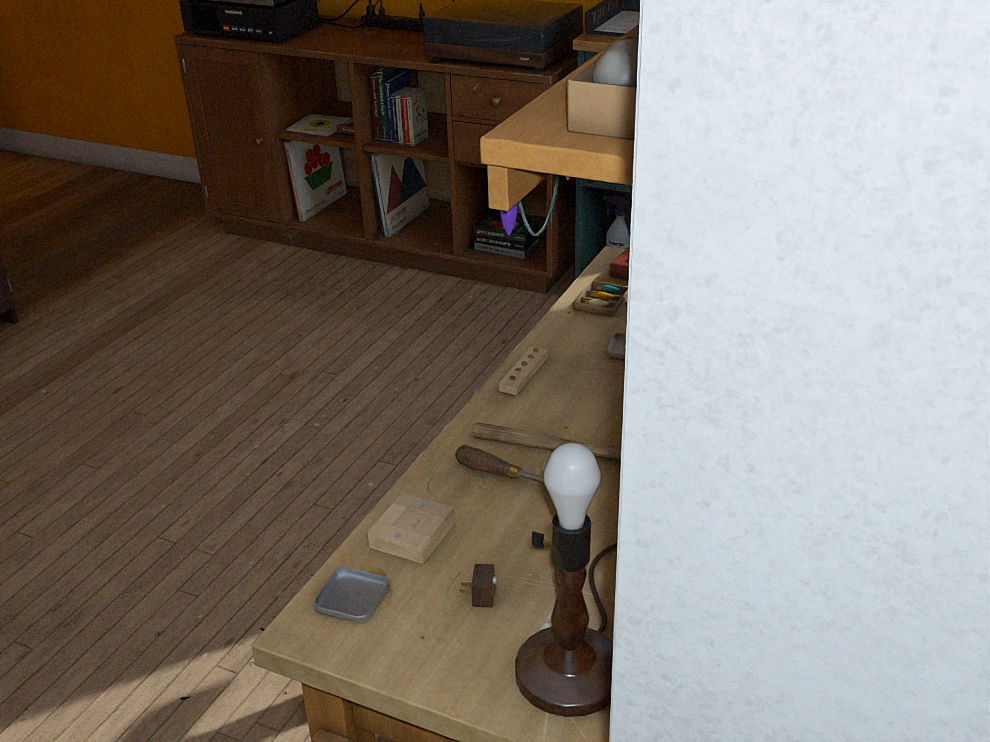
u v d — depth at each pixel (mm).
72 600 2562
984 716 585
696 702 675
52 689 2327
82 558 2691
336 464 3003
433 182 4307
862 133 462
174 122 4757
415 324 3682
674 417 576
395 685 1205
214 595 2565
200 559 2676
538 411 1670
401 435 3116
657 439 588
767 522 584
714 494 590
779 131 477
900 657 590
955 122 444
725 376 550
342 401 3279
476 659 1235
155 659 2394
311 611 1309
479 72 3475
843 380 523
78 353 3570
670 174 509
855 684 613
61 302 3889
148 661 2390
